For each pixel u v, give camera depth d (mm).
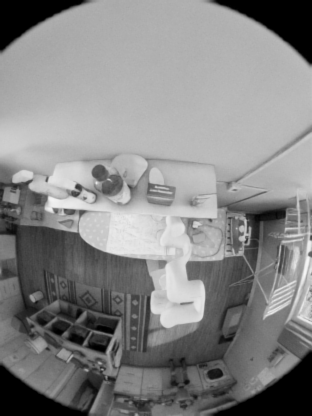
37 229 1866
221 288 1595
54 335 740
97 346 979
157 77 177
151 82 191
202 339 1436
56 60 91
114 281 1694
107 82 186
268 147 305
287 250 752
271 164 395
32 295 1418
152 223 888
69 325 1075
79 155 512
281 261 800
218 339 1401
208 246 847
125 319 1581
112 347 954
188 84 185
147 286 1666
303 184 438
